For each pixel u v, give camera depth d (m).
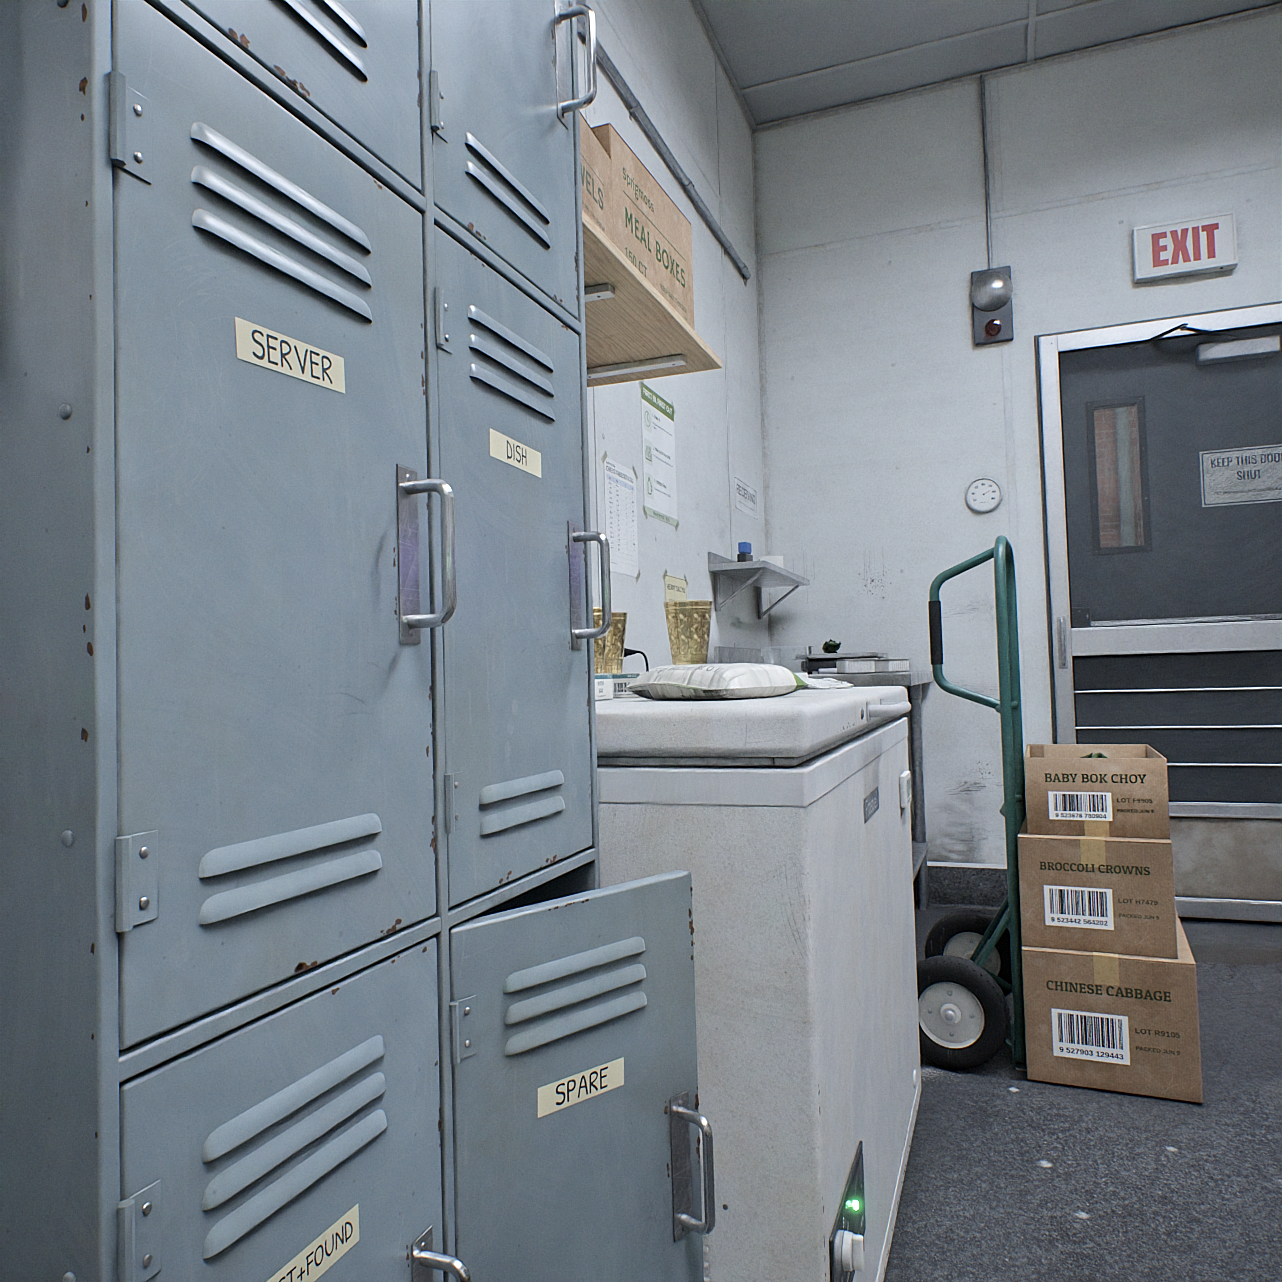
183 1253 0.507
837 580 3.873
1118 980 2.039
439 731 0.752
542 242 0.967
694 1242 0.934
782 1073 1.000
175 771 0.515
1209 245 3.398
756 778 1.017
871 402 3.845
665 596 2.756
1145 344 3.482
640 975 0.895
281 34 0.617
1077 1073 2.067
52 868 0.478
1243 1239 1.515
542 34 0.987
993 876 3.628
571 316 1.023
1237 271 3.405
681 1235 0.920
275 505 0.594
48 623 0.483
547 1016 0.821
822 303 3.925
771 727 1.012
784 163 3.997
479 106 0.857
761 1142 1.006
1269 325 3.344
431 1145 0.722
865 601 3.832
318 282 0.636
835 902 1.139
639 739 1.064
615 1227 0.863
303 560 0.616
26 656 0.488
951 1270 1.458
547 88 0.993
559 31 1.024
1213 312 3.422
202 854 0.530
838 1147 1.092
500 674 0.850
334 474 0.649
